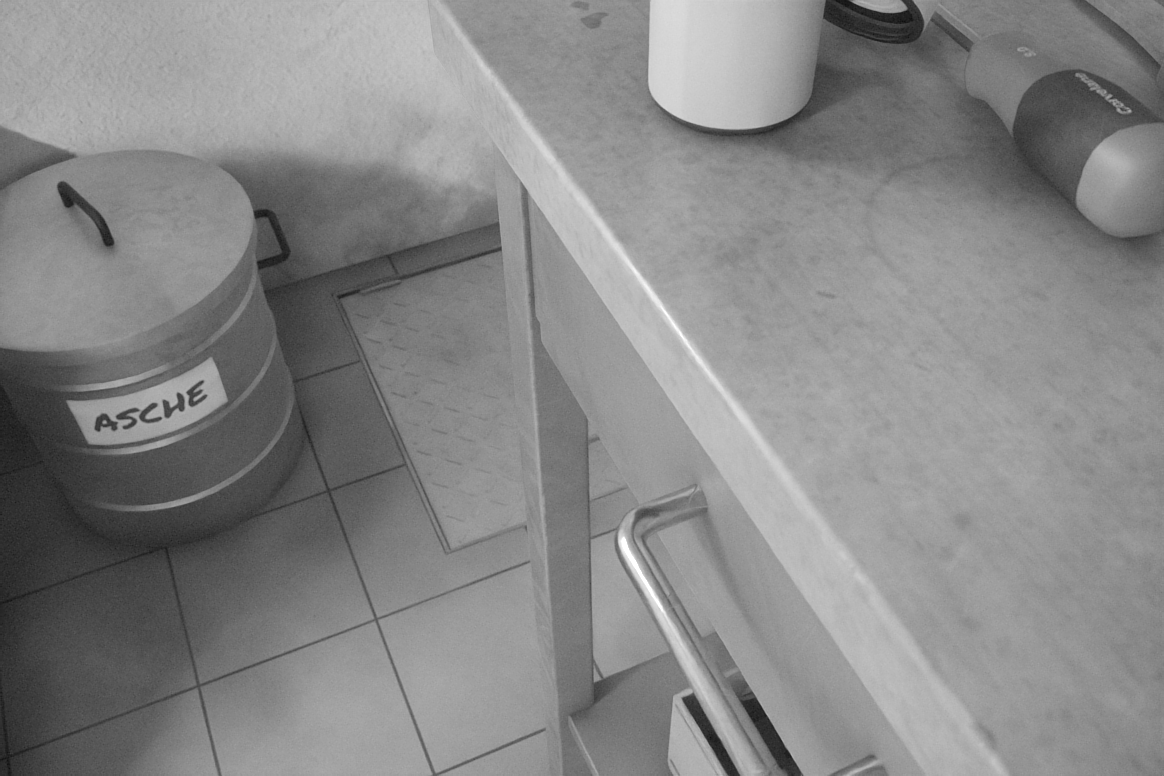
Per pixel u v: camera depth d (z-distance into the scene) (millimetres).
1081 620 276
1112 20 471
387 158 1573
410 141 1570
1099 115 363
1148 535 292
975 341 342
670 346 355
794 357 339
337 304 1614
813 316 351
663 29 400
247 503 1340
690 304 356
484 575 1296
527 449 703
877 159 406
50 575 1305
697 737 799
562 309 523
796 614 376
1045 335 344
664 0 392
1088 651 270
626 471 509
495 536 1333
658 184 398
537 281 575
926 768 281
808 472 309
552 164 411
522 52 460
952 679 266
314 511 1363
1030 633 274
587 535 766
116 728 1173
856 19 462
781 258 370
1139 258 367
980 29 467
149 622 1260
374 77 1479
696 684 372
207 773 1138
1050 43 459
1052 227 379
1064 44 459
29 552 1328
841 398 327
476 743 1156
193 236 1161
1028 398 326
